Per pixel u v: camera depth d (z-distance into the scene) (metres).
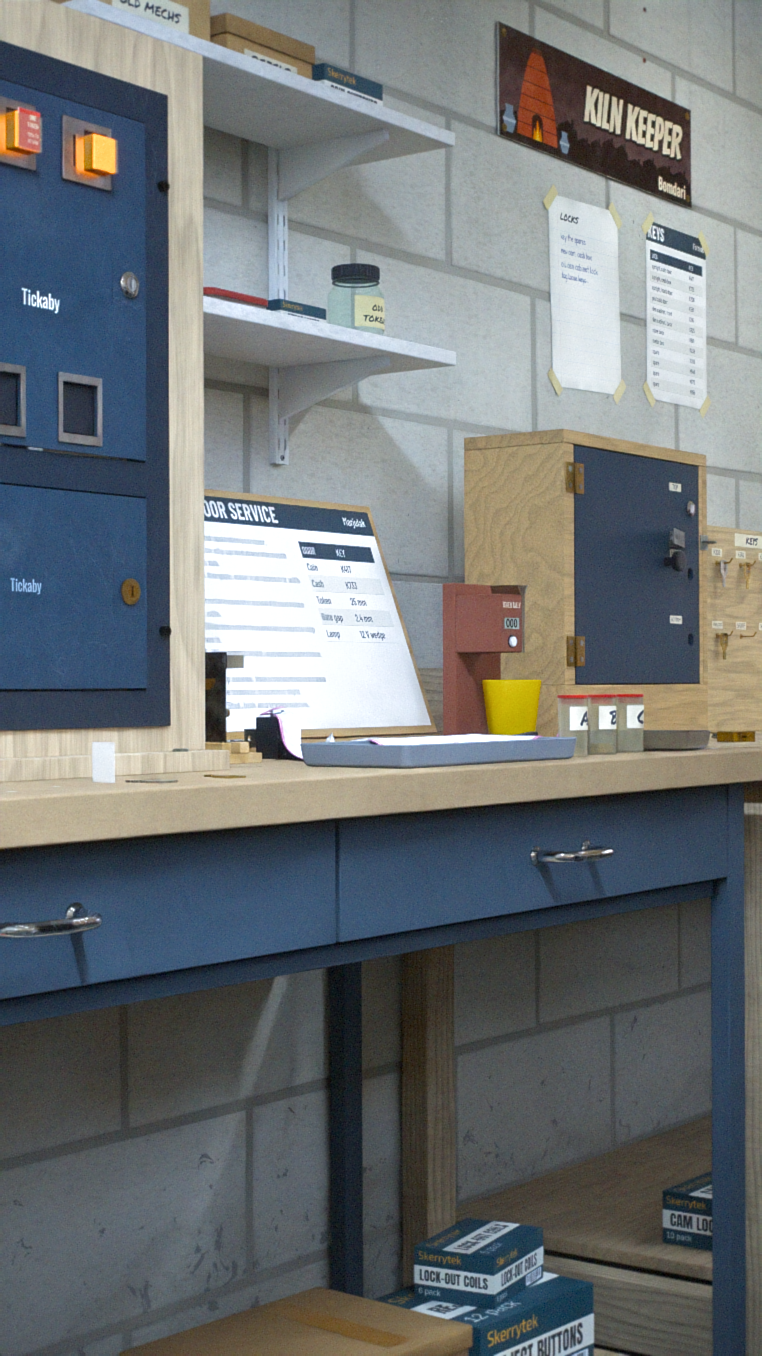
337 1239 2.698
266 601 2.491
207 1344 2.101
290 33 2.663
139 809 1.531
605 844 2.134
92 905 1.533
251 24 2.358
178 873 1.609
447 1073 2.846
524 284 3.109
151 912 1.584
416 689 2.672
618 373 3.330
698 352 3.550
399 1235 2.837
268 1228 2.611
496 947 3.035
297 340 2.411
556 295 3.179
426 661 2.896
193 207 1.882
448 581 2.945
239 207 2.582
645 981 3.390
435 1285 2.318
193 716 1.878
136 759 1.774
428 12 2.913
